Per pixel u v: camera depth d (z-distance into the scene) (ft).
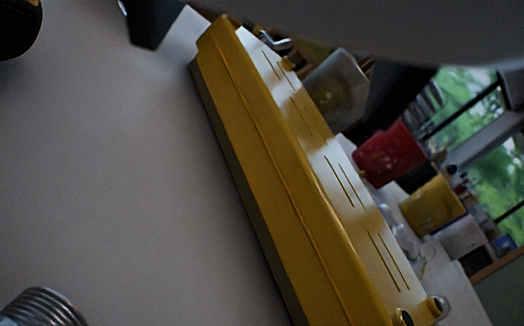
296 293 0.521
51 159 0.380
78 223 0.361
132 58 0.655
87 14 0.620
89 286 0.328
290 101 0.716
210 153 0.668
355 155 1.626
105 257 0.363
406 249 1.245
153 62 0.710
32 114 0.392
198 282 0.447
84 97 0.485
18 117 0.373
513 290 4.582
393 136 1.512
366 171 1.576
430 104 16.402
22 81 0.406
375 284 0.473
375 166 1.556
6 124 0.354
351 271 0.479
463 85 79.322
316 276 0.506
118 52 0.628
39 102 0.411
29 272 0.288
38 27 0.369
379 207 1.303
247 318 0.474
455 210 1.660
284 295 0.557
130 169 0.475
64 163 0.392
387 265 0.563
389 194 1.818
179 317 0.390
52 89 0.442
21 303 0.216
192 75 0.809
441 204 1.670
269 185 0.588
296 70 13.956
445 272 1.820
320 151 0.659
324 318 0.486
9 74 0.394
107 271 0.355
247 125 0.643
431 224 1.719
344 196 0.604
